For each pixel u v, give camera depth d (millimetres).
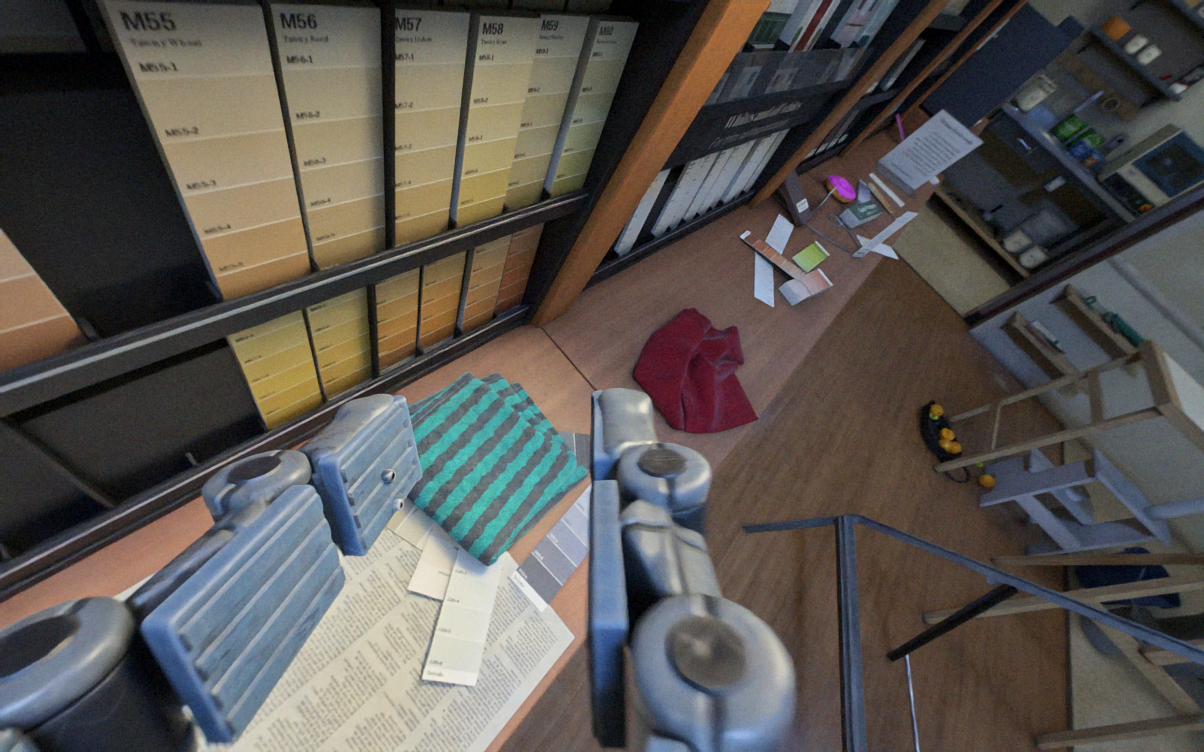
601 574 54
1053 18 3890
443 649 424
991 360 3320
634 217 710
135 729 50
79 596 349
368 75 241
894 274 3336
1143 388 2948
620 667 50
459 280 490
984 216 4515
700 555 64
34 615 51
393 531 458
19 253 192
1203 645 1359
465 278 497
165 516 392
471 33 269
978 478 2464
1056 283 3006
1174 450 2989
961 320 3449
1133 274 2735
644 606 58
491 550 458
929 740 1533
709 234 995
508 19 274
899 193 1714
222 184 223
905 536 1240
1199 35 3488
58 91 172
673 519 68
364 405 97
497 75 296
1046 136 3787
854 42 776
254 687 61
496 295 559
